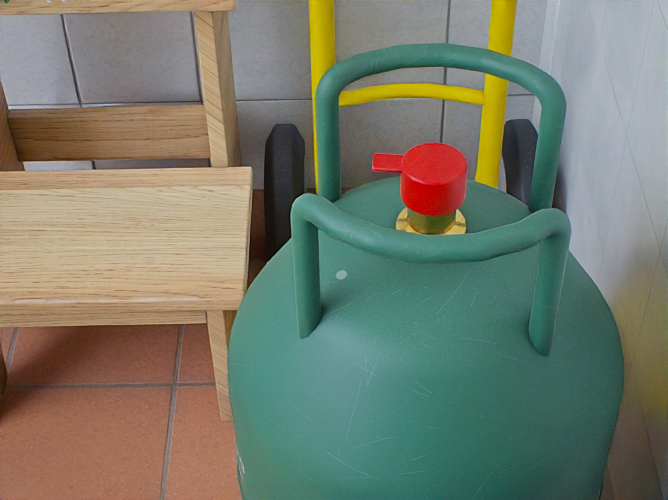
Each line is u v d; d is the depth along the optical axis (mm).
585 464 831
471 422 777
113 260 1192
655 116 981
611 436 872
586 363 821
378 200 859
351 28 1425
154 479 1279
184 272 1178
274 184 1341
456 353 769
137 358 1401
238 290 1159
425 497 789
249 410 846
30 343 1421
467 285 792
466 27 1425
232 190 1264
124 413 1343
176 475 1282
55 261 1193
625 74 1080
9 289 1166
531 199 857
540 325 768
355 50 1447
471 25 1423
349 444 792
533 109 1514
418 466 783
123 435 1321
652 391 1007
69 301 1155
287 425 816
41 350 1413
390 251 687
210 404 1350
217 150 1278
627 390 1096
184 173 1286
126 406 1350
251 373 848
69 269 1184
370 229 690
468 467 784
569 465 814
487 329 777
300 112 1515
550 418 798
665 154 953
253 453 866
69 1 1121
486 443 783
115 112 1400
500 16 1168
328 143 836
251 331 861
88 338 1425
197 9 1128
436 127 1534
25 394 1366
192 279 1171
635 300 1060
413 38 1436
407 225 802
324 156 845
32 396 1363
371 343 777
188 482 1275
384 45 1442
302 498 835
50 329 1436
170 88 1486
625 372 1102
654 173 987
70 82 1478
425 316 780
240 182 1273
